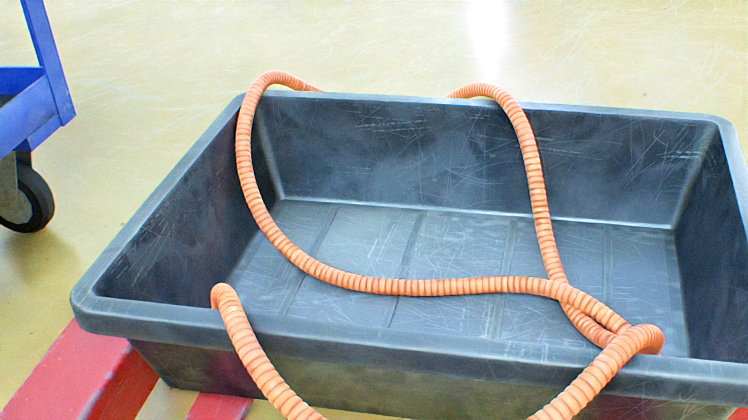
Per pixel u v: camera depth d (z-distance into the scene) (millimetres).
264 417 706
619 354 406
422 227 705
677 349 567
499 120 681
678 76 1263
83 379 580
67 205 1014
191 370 531
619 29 1439
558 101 1199
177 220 592
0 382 752
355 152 720
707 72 1274
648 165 671
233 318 441
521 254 667
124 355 602
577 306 581
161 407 720
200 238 620
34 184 909
